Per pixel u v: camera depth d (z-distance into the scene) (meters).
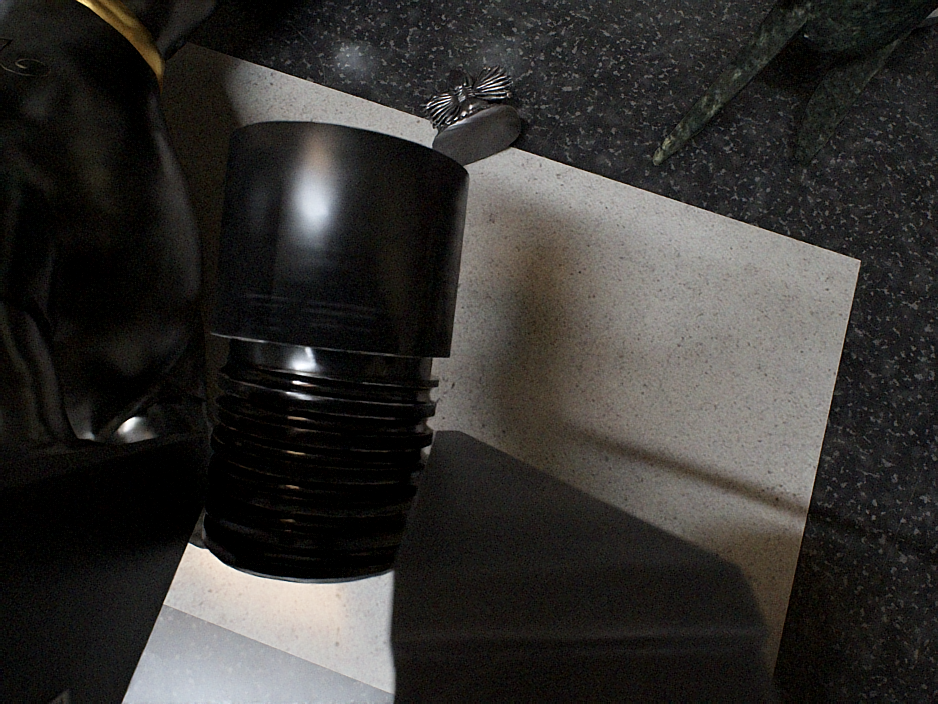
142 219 0.188
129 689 0.241
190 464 0.122
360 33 0.317
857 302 0.286
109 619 0.094
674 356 0.275
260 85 0.306
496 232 0.288
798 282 0.285
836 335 0.279
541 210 0.292
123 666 0.097
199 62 0.308
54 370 0.148
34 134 0.168
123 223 0.181
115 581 0.095
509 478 0.076
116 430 0.212
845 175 0.302
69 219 0.168
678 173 0.301
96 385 0.190
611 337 0.277
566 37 0.319
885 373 0.278
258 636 0.244
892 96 0.314
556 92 0.311
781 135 0.307
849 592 0.254
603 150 0.303
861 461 0.268
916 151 0.306
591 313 0.279
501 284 0.282
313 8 0.321
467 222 0.289
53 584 0.081
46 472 0.083
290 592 0.248
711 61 0.317
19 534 0.075
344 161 0.106
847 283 0.285
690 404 0.270
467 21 0.320
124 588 0.098
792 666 0.247
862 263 0.291
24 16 0.194
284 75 0.307
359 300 0.108
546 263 0.285
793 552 0.255
